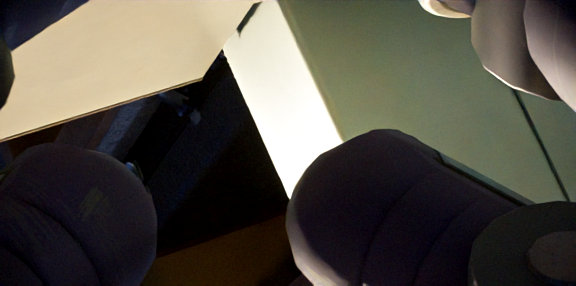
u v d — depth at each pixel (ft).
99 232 0.569
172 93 5.581
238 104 5.342
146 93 1.951
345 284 0.568
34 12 0.463
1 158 9.584
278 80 1.898
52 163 0.585
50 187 0.572
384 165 0.573
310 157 1.883
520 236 0.535
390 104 1.834
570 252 0.526
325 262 0.572
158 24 1.738
